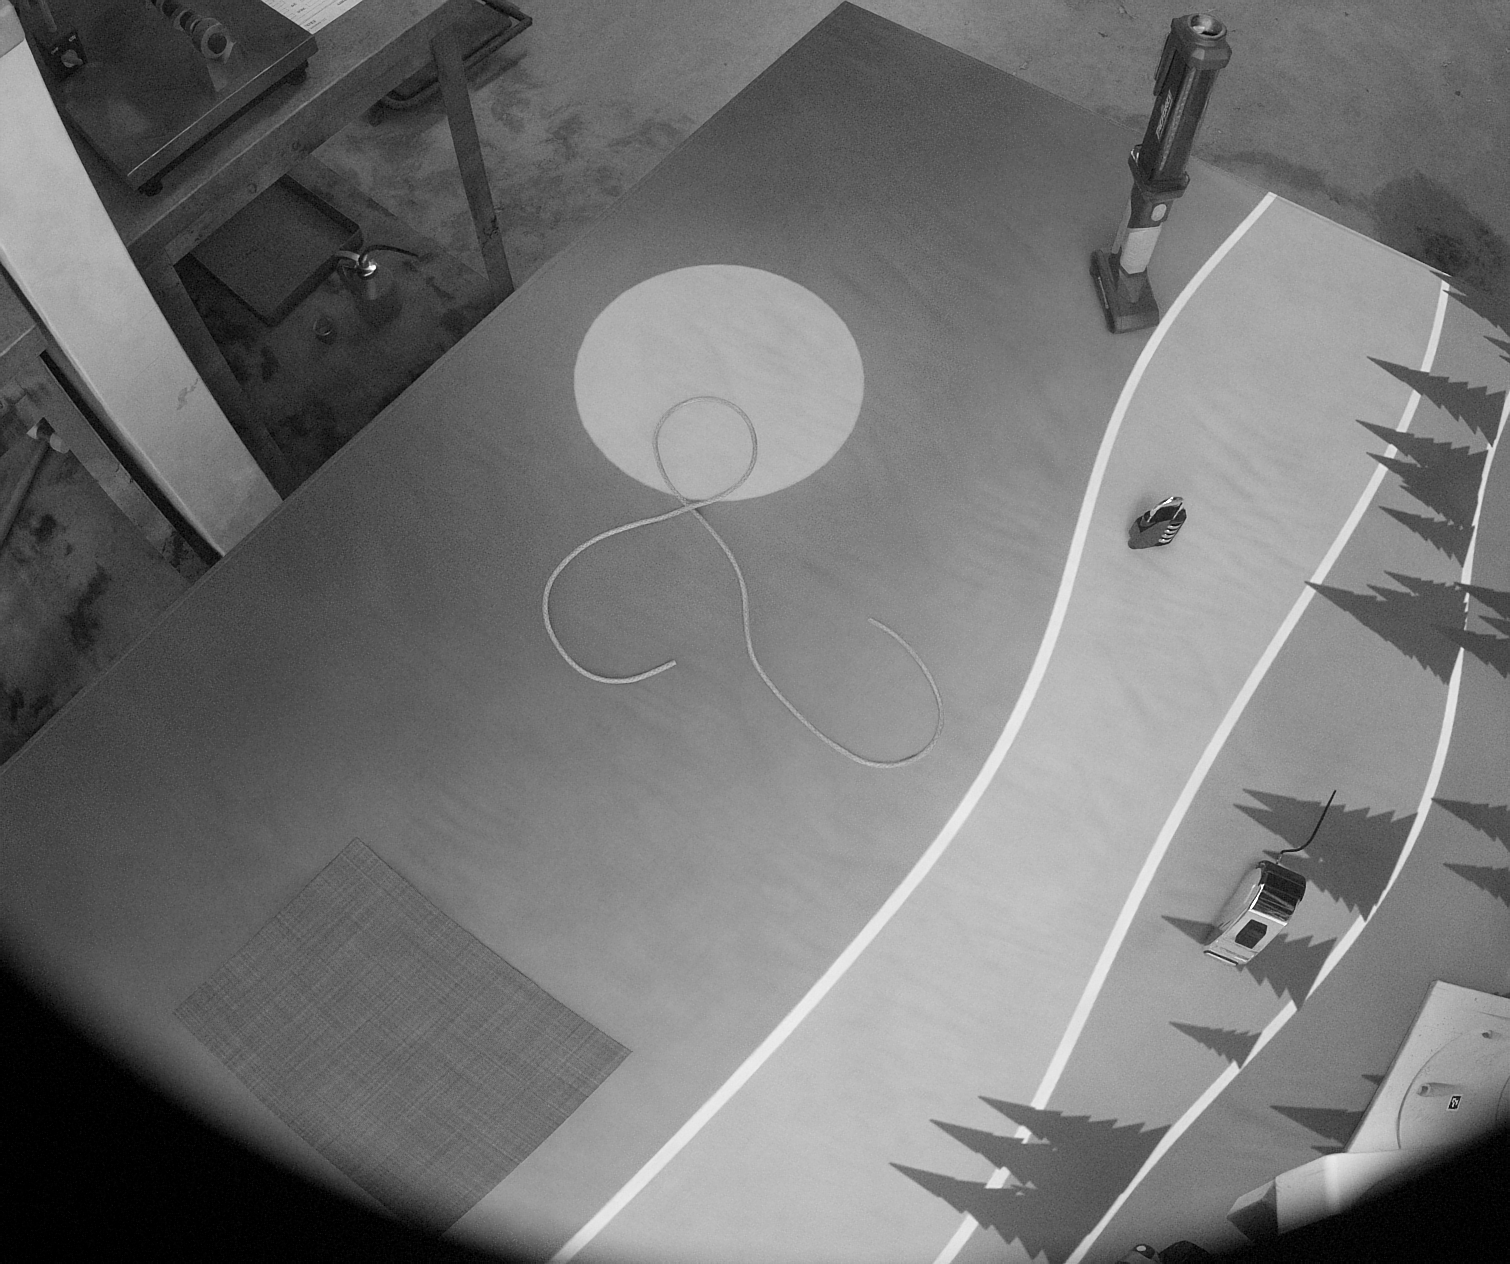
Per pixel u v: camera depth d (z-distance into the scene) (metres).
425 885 0.624
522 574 0.853
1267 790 0.725
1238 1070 0.527
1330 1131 0.466
